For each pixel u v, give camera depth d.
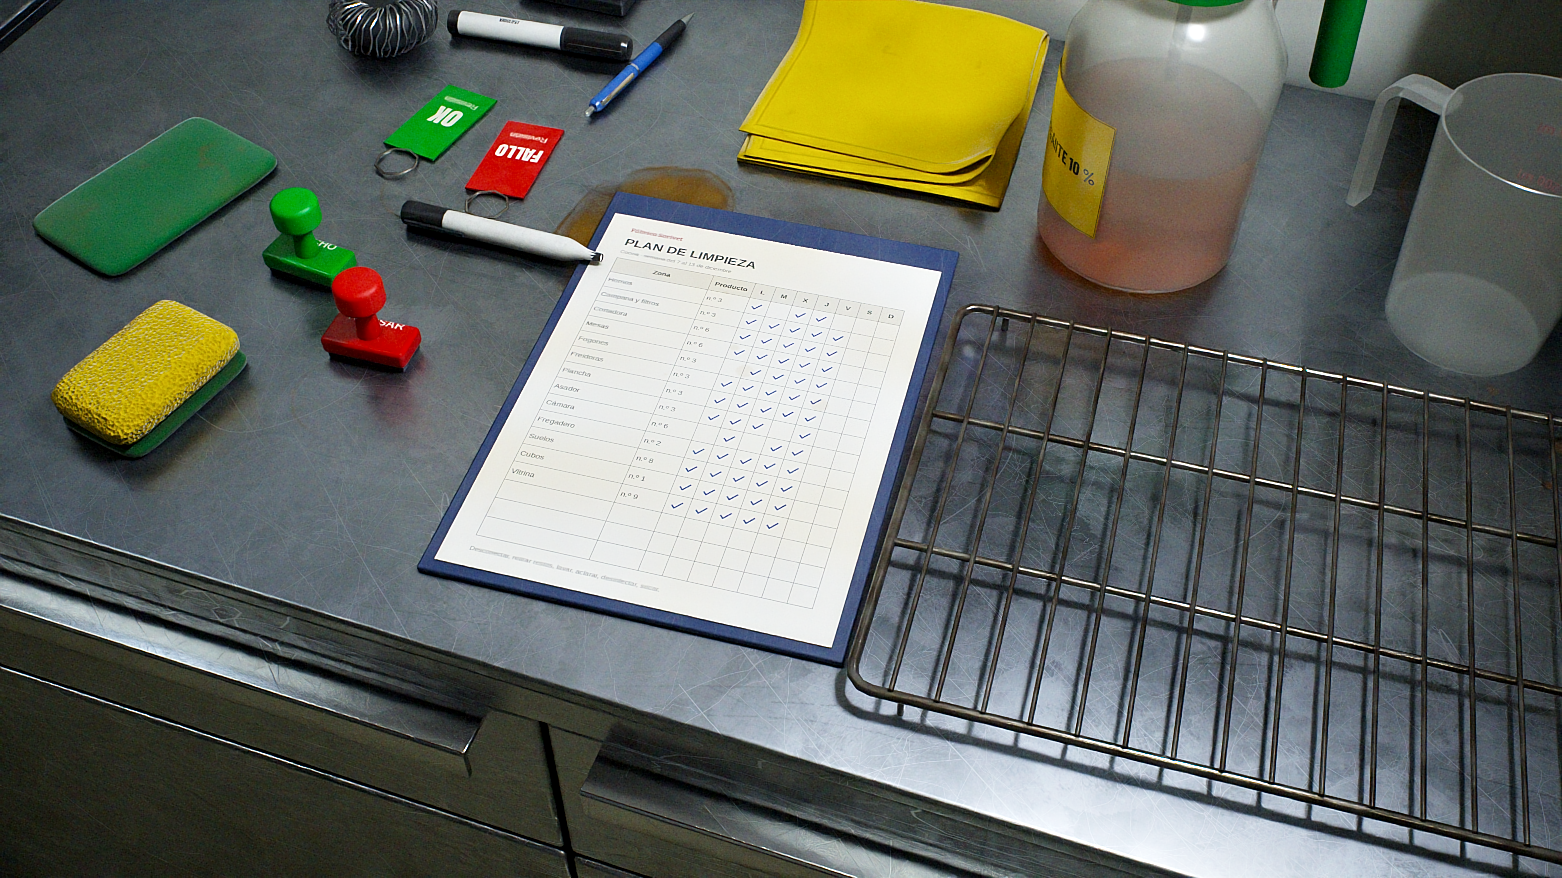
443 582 0.791
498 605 0.782
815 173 1.014
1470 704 0.724
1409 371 0.898
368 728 0.799
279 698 0.809
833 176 1.012
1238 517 0.824
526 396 0.873
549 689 0.754
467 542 0.803
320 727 0.818
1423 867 0.690
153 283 0.940
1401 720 0.741
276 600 0.784
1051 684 0.753
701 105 1.066
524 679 0.756
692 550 0.800
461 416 0.869
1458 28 1.027
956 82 1.056
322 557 0.801
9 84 1.076
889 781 0.717
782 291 0.933
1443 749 0.730
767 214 0.988
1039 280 0.948
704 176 1.014
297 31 1.122
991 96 1.051
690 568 0.792
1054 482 0.839
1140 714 0.742
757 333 0.908
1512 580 0.797
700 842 0.767
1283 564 0.803
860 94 1.057
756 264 0.949
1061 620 0.778
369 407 0.873
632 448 0.847
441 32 1.122
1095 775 0.720
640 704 0.743
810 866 0.747
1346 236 0.978
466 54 1.104
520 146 1.030
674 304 0.924
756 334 0.908
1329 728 0.737
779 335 0.907
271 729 0.907
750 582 0.787
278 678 0.815
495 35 1.106
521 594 0.787
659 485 0.830
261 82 1.080
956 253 0.958
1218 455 0.853
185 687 0.905
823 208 0.993
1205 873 0.687
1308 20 1.057
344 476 0.838
